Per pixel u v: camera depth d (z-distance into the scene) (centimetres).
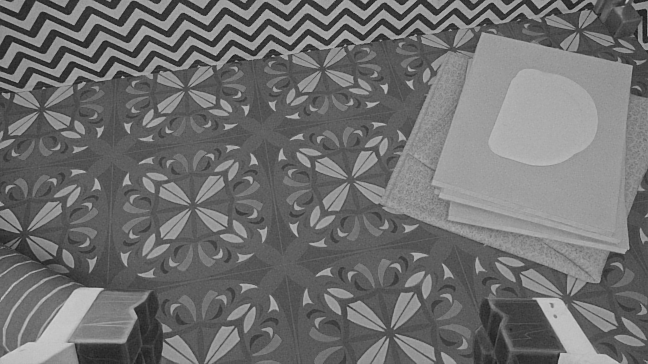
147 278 52.3
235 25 63.7
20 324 43.1
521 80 58.3
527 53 61.1
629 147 58.4
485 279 51.6
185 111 64.0
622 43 69.0
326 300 50.7
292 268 52.6
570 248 51.3
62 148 61.2
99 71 65.7
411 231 54.6
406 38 70.3
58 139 62.0
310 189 57.6
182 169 59.4
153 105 64.6
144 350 10.1
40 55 62.2
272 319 49.8
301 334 49.0
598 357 8.8
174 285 51.8
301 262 52.9
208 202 56.9
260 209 56.4
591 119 55.3
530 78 58.4
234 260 53.2
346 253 53.4
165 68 67.2
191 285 51.8
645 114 60.7
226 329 49.4
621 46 68.8
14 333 43.1
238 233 54.8
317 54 69.0
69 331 9.0
